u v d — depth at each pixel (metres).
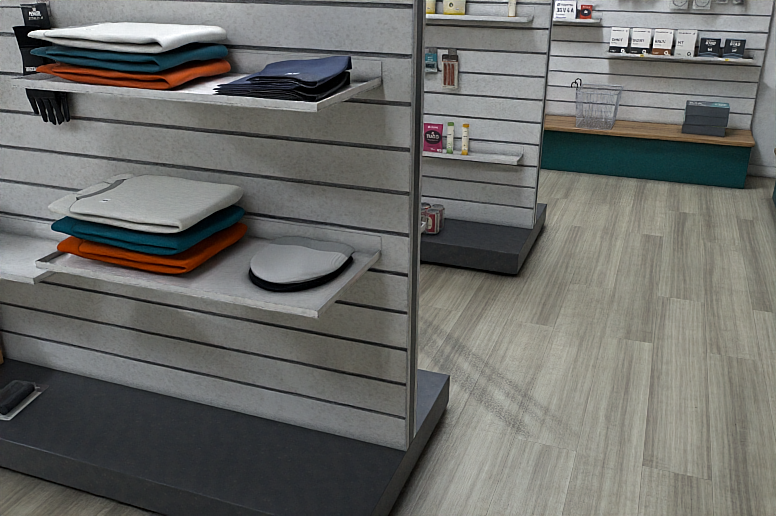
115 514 1.940
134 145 1.949
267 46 1.716
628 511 1.963
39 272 1.955
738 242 3.787
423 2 1.615
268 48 1.728
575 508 1.972
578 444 2.228
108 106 1.934
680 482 2.071
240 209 1.829
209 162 1.886
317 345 1.975
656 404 2.427
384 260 1.811
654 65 4.877
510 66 3.362
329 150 1.756
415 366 1.965
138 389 2.270
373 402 1.978
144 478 1.890
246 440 2.038
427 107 3.566
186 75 1.561
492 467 2.126
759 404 2.431
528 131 3.438
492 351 2.742
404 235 1.779
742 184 4.630
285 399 2.082
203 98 1.440
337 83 1.552
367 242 1.807
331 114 1.721
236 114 1.809
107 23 1.745
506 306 3.089
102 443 2.022
